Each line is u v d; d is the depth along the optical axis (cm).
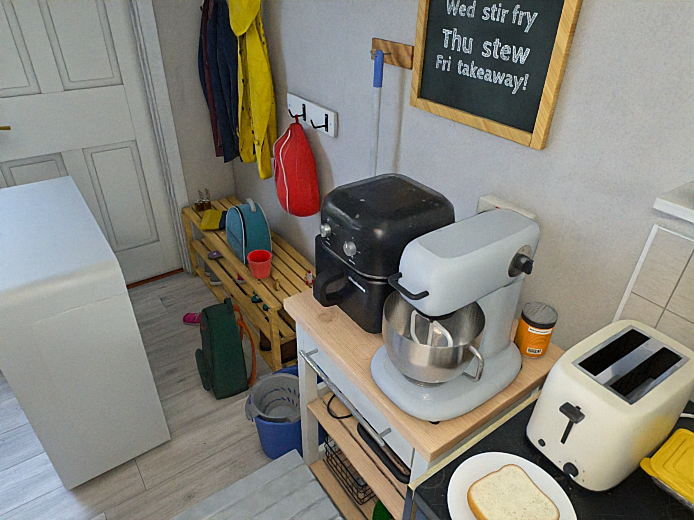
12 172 217.2
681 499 78.4
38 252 143.3
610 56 89.3
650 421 70.9
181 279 282.8
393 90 141.3
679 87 81.8
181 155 251.3
